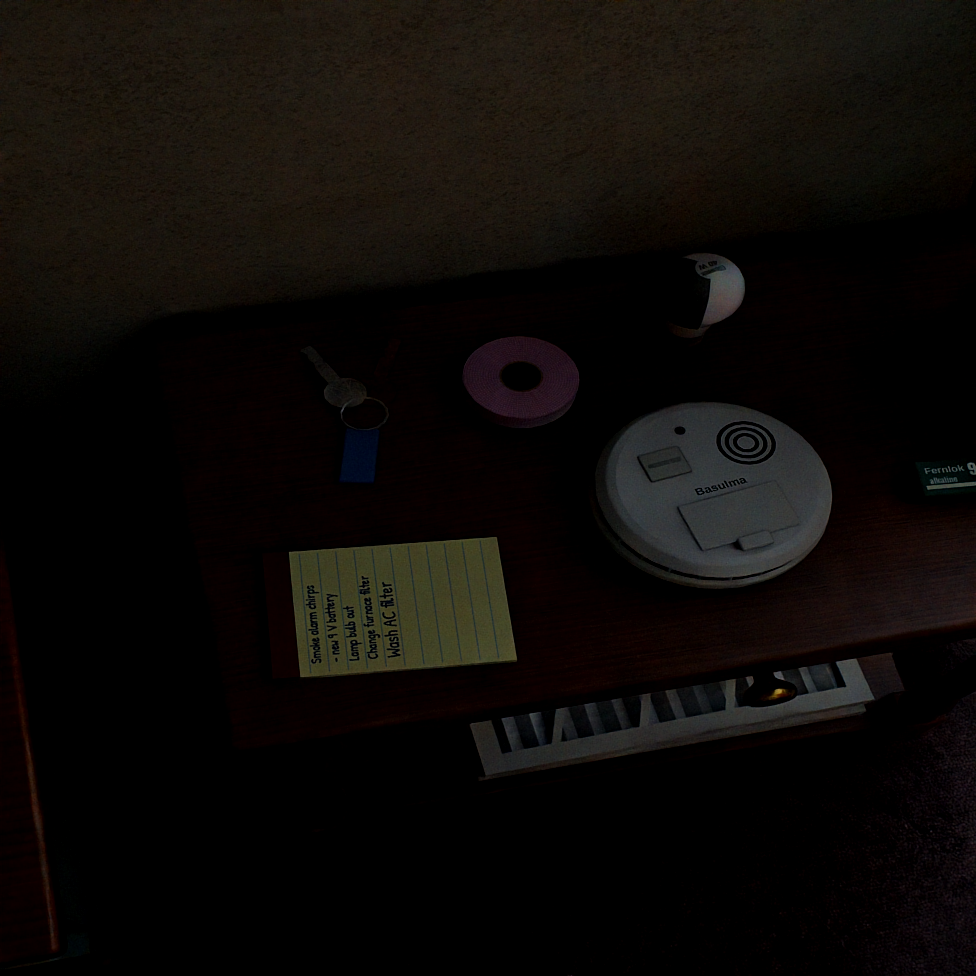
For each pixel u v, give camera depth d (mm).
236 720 766
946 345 889
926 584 822
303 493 830
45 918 694
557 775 1315
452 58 706
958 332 890
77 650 1070
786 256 978
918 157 883
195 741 1550
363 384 864
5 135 699
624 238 912
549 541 823
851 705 1334
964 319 896
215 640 786
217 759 1542
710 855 1519
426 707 774
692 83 764
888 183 907
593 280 959
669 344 878
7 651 755
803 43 748
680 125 800
